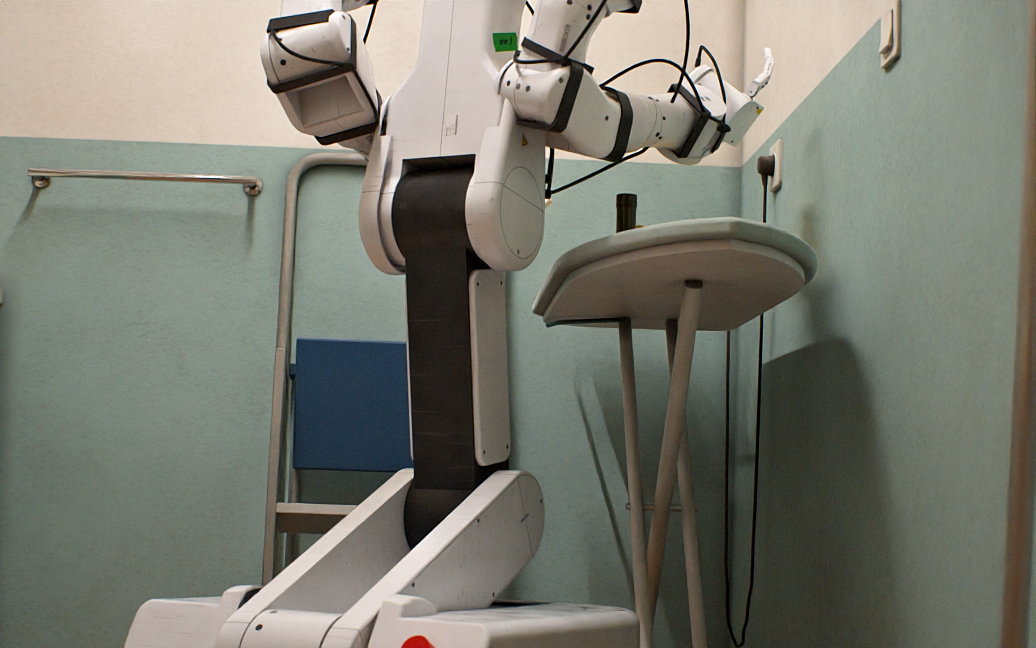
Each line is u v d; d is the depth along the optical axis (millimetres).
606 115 2402
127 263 3425
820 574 2662
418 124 2464
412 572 2185
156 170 3445
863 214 2483
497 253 2375
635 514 2709
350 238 3456
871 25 2476
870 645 2342
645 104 2478
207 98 3465
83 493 3380
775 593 2999
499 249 2371
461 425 2421
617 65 3520
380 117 2491
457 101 2443
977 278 1942
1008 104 1853
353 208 3461
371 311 3445
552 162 2502
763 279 2463
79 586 3363
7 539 3363
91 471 3385
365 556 2366
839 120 2654
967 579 1931
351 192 3464
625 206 2516
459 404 2420
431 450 2444
